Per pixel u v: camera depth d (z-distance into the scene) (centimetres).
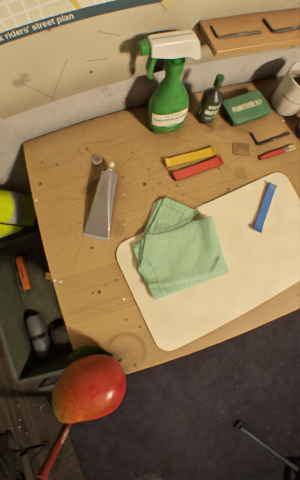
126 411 121.0
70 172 49.0
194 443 118.5
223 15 31.0
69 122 49.9
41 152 49.6
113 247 46.8
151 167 49.4
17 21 23.5
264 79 53.8
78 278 45.8
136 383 123.6
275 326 129.3
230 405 122.1
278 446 118.3
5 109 35.8
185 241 45.2
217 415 121.2
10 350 86.2
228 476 115.4
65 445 116.6
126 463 116.1
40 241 102.3
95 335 44.2
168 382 123.9
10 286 102.7
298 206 48.5
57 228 47.2
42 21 24.5
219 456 117.3
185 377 124.5
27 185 70.6
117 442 118.0
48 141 50.1
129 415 120.6
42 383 87.7
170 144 50.3
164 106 41.4
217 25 30.8
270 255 46.8
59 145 49.9
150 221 47.0
